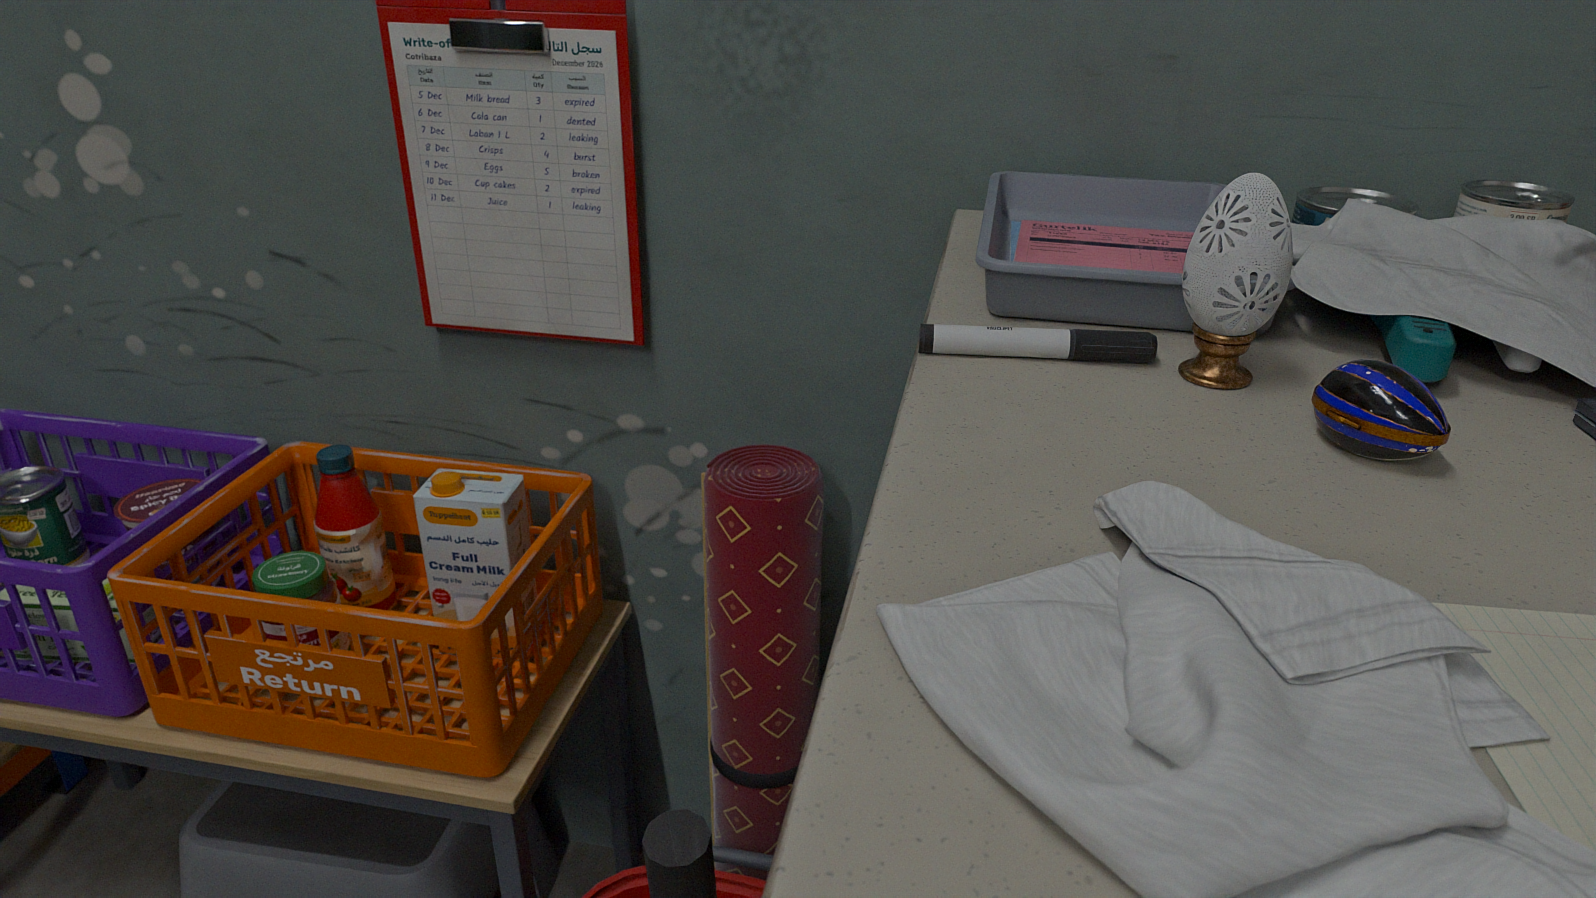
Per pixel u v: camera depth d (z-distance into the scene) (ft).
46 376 4.011
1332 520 1.526
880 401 3.383
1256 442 1.745
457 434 3.760
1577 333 1.940
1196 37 2.752
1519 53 2.629
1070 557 1.430
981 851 0.984
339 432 3.858
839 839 0.995
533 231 3.289
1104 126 2.891
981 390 1.915
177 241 3.633
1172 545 1.336
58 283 3.809
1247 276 1.810
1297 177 2.853
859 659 1.231
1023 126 2.932
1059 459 1.682
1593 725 1.145
